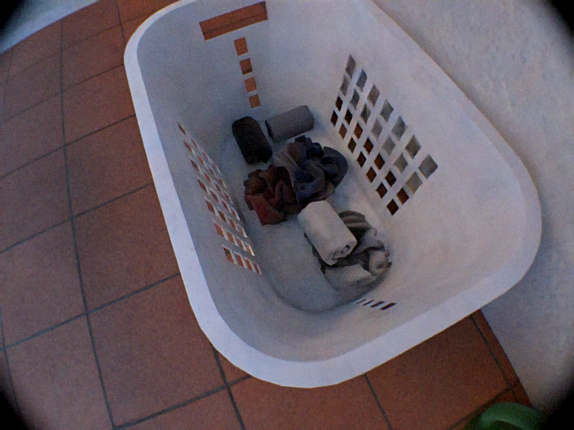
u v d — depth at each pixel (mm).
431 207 393
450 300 225
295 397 427
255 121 574
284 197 522
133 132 639
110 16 833
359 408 416
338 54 468
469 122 295
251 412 421
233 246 379
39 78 747
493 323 435
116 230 549
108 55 754
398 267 460
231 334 225
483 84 293
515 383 411
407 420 404
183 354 459
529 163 278
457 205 346
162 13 392
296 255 508
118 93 691
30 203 585
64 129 662
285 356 225
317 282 488
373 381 429
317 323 369
